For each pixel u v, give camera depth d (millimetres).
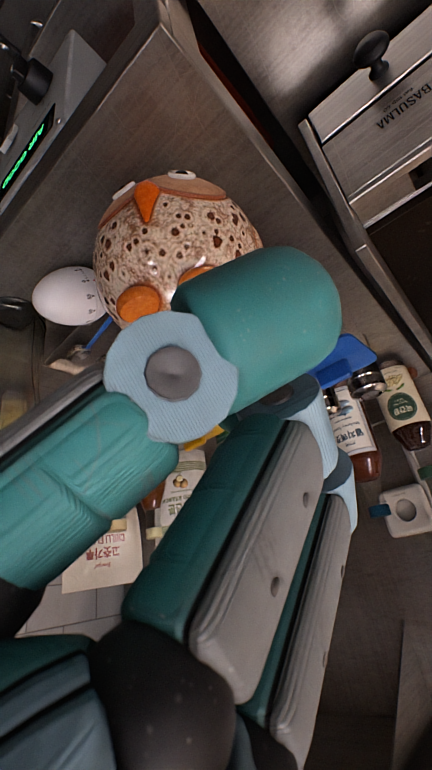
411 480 736
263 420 61
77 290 353
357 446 647
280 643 52
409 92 355
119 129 280
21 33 857
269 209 362
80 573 911
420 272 478
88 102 282
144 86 259
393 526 698
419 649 655
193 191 260
